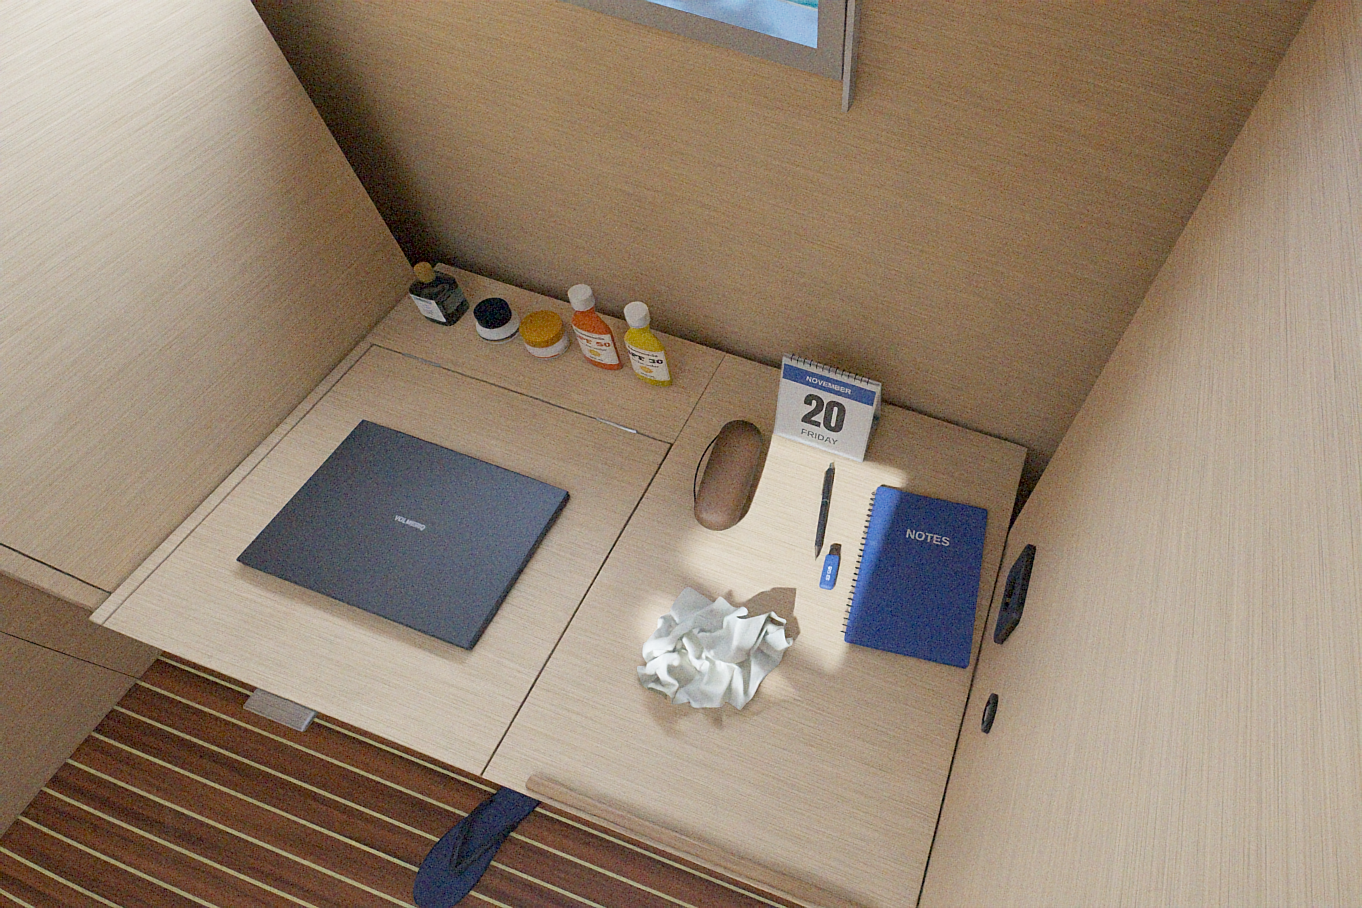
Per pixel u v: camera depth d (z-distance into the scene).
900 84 0.684
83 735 1.377
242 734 1.409
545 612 0.848
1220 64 0.573
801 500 0.960
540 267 1.138
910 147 0.735
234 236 0.826
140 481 0.812
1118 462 0.503
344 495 0.889
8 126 0.615
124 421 0.777
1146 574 0.371
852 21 0.628
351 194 0.954
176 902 1.257
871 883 0.726
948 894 0.598
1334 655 0.198
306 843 1.321
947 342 0.945
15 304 0.658
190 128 0.750
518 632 0.833
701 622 0.824
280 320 0.913
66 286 0.691
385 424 0.969
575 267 1.108
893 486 0.984
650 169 0.888
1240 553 0.274
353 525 0.869
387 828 1.344
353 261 0.990
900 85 0.685
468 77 0.873
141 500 0.819
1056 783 0.407
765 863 0.728
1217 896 0.216
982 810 0.573
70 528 0.759
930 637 0.860
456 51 0.847
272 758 1.391
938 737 0.809
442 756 0.755
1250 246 0.373
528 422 0.990
